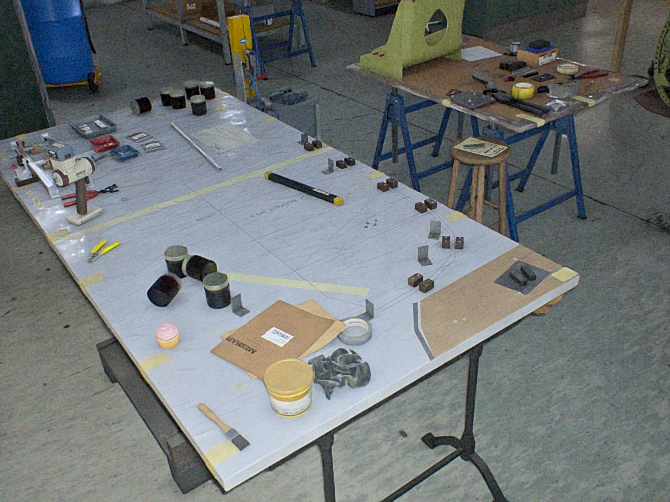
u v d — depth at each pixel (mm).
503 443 2427
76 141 3118
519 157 4483
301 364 1596
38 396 2753
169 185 2672
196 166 2815
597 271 3315
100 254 2233
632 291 3163
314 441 1698
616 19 7392
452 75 3515
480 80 3324
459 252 2150
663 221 3690
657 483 2250
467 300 1932
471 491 2259
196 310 1954
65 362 2926
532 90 3160
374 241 2233
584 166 4319
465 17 6815
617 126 4848
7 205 4247
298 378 1555
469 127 4968
